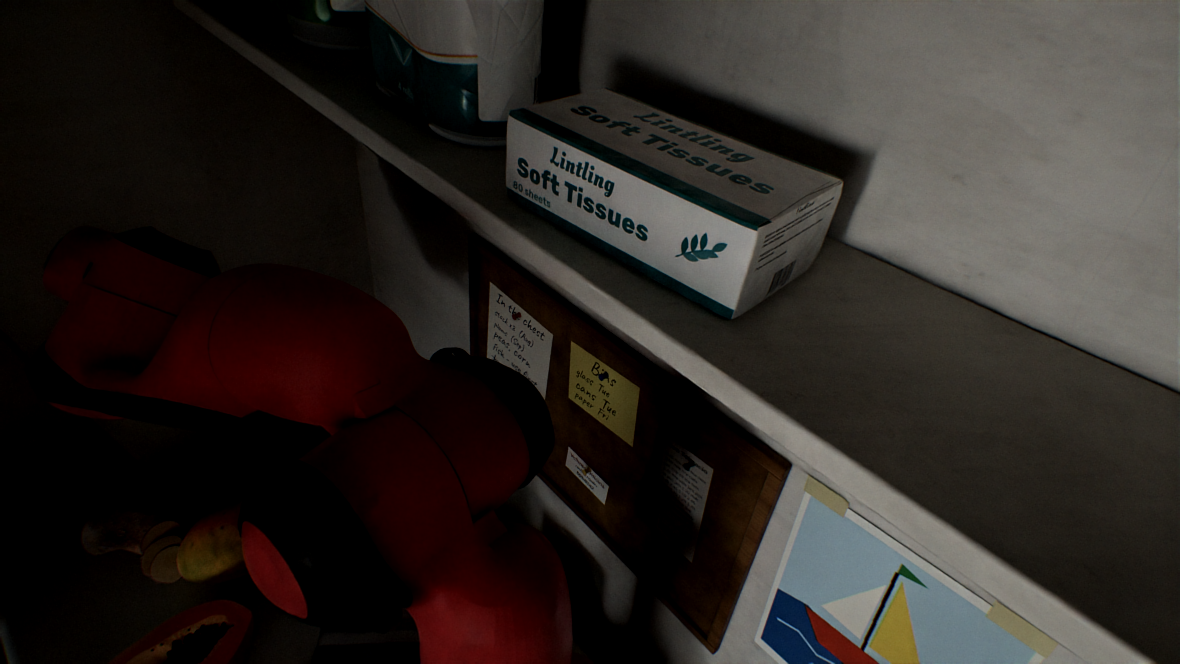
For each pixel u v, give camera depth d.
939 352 0.446
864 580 0.674
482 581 0.430
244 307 0.463
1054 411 0.410
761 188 0.452
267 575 0.392
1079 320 0.461
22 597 1.060
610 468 0.936
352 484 0.404
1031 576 0.315
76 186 0.971
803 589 0.743
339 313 0.441
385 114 0.671
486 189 0.569
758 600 0.811
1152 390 0.437
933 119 0.480
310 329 0.432
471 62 0.587
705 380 0.418
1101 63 0.410
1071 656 0.553
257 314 0.453
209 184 1.076
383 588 0.402
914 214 0.511
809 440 0.374
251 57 0.788
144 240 0.646
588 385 0.900
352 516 0.393
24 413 1.083
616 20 0.656
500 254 0.953
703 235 0.435
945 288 0.514
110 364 0.624
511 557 0.442
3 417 1.068
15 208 0.943
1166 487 0.371
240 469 1.269
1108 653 0.300
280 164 1.130
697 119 0.625
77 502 1.214
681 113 0.636
